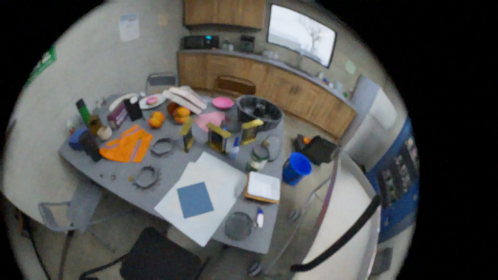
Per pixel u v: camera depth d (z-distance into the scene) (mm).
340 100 1175
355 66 611
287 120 1988
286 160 1547
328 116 1545
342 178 615
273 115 721
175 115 635
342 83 1159
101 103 934
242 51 1425
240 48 1612
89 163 568
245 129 547
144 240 671
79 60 398
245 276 956
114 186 508
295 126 1926
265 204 489
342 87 1226
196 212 470
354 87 1008
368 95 680
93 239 1013
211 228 446
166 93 593
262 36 1237
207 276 959
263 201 486
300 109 1755
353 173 622
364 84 666
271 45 1338
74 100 640
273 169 566
